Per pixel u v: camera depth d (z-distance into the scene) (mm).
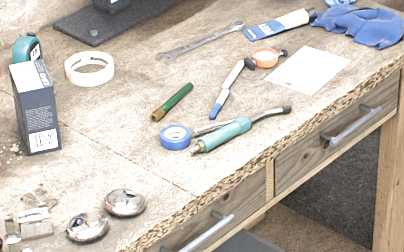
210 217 1945
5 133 2005
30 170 1909
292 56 2188
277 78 2123
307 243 2724
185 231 1903
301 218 2805
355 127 2134
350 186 3266
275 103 2053
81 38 2258
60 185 1870
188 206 1824
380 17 2251
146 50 2231
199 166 1900
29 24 2292
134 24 2307
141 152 1940
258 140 1957
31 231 1748
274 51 2175
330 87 2091
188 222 1899
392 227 2524
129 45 2250
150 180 1872
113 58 2209
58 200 1836
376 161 3363
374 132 3490
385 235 2537
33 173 1901
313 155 2136
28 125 1906
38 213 1757
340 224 3124
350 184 3274
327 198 3223
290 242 2730
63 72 2172
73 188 1862
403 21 2232
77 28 2287
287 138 1978
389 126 2373
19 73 1915
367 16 2251
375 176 3302
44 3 2302
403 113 2352
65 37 2286
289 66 2157
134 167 1905
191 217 1901
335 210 3177
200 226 1932
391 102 2297
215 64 2176
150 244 1783
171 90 2103
